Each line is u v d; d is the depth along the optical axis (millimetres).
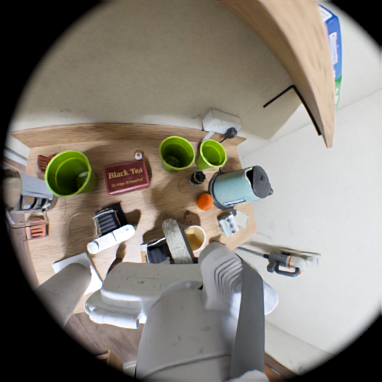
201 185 476
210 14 88
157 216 350
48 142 167
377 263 238
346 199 413
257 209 941
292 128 568
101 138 276
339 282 386
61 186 161
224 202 446
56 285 76
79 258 176
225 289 60
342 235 422
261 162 859
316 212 553
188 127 401
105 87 151
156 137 387
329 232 485
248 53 163
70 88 109
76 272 141
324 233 509
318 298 471
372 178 302
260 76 226
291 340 505
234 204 435
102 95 164
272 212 820
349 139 372
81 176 234
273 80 239
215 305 53
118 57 112
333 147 446
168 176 405
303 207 622
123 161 323
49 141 167
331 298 398
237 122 388
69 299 80
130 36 89
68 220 191
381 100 199
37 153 149
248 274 63
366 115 278
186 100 271
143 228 315
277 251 790
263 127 515
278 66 194
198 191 462
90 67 100
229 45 145
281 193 748
